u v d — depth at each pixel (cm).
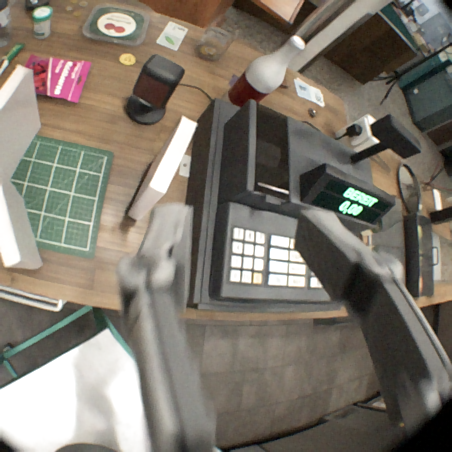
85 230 49.0
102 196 51.9
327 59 283.0
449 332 240.0
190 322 144.0
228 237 44.3
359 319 5.9
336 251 6.9
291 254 48.0
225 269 42.7
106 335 49.5
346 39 239.5
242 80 59.2
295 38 46.6
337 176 41.6
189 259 6.2
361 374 189.2
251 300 48.2
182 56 69.3
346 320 102.7
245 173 42.6
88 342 47.6
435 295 105.7
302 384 162.3
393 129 40.3
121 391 47.0
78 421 40.7
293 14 127.4
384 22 198.9
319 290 49.8
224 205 47.1
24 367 99.8
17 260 27.1
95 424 42.0
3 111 30.7
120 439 42.8
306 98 87.3
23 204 43.3
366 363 194.5
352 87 290.6
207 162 51.8
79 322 120.1
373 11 88.6
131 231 53.0
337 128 90.9
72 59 55.7
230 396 140.3
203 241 47.3
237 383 144.5
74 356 45.4
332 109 93.0
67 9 57.7
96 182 52.0
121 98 58.8
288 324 169.3
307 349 171.0
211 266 46.7
